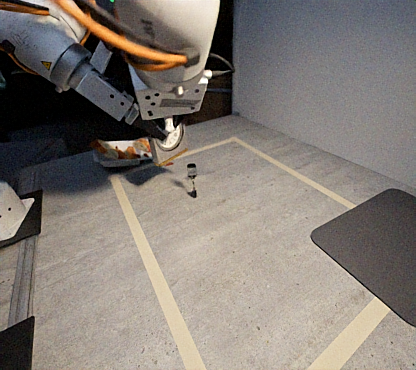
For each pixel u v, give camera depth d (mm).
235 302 335
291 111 784
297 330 300
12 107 3530
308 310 320
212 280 366
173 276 375
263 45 791
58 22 307
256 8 763
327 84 641
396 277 351
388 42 491
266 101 871
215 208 513
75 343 299
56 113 3963
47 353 291
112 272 387
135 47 124
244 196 545
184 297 344
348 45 561
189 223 477
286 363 271
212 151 756
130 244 436
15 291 345
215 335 300
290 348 284
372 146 592
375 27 502
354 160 648
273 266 382
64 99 4170
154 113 297
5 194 437
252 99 937
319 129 712
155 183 610
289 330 300
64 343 300
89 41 3493
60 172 684
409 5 444
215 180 609
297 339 291
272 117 873
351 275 361
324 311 318
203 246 424
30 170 703
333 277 360
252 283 358
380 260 377
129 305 338
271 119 881
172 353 285
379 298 327
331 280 356
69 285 370
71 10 101
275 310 322
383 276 354
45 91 3964
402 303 318
